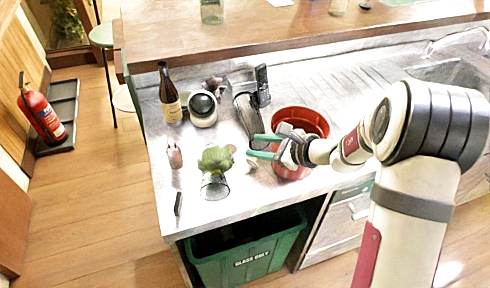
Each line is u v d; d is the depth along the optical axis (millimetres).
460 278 1490
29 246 1539
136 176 1882
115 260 1503
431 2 1273
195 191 759
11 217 1473
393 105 209
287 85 1104
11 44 2010
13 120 1801
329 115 985
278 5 1177
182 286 1426
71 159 1964
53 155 1984
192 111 887
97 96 2449
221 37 971
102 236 1592
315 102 1037
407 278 202
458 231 1676
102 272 1459
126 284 1424
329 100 1048
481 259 1563
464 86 1313
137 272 1465
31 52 2321
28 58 2237
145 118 950
